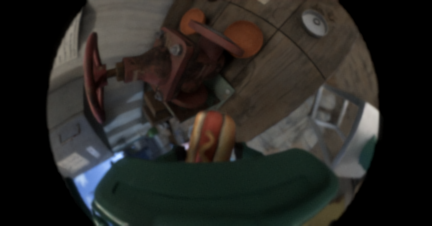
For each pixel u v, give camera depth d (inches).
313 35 5.98
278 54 9.80
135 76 5.11
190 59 6.19
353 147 5.60
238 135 16.64
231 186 2.23
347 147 6.83
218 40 6.33
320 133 21.13
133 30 11.39
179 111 10.52
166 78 6.64
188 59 5.98
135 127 35.17
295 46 8.22
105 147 14.18
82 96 6.88
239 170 2.79
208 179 2.54
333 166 9.11
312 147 35.82
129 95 23.43
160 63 5.72
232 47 6.87
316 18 4.55
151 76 5.91
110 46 9.57
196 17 12.82
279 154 3.17
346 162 6.53
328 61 6.18
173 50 5.04
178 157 4.71
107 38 8.15
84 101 7.39
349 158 6.07
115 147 31.53
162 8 11.27
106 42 8.39
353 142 5.71
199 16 12.50
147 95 16.42
